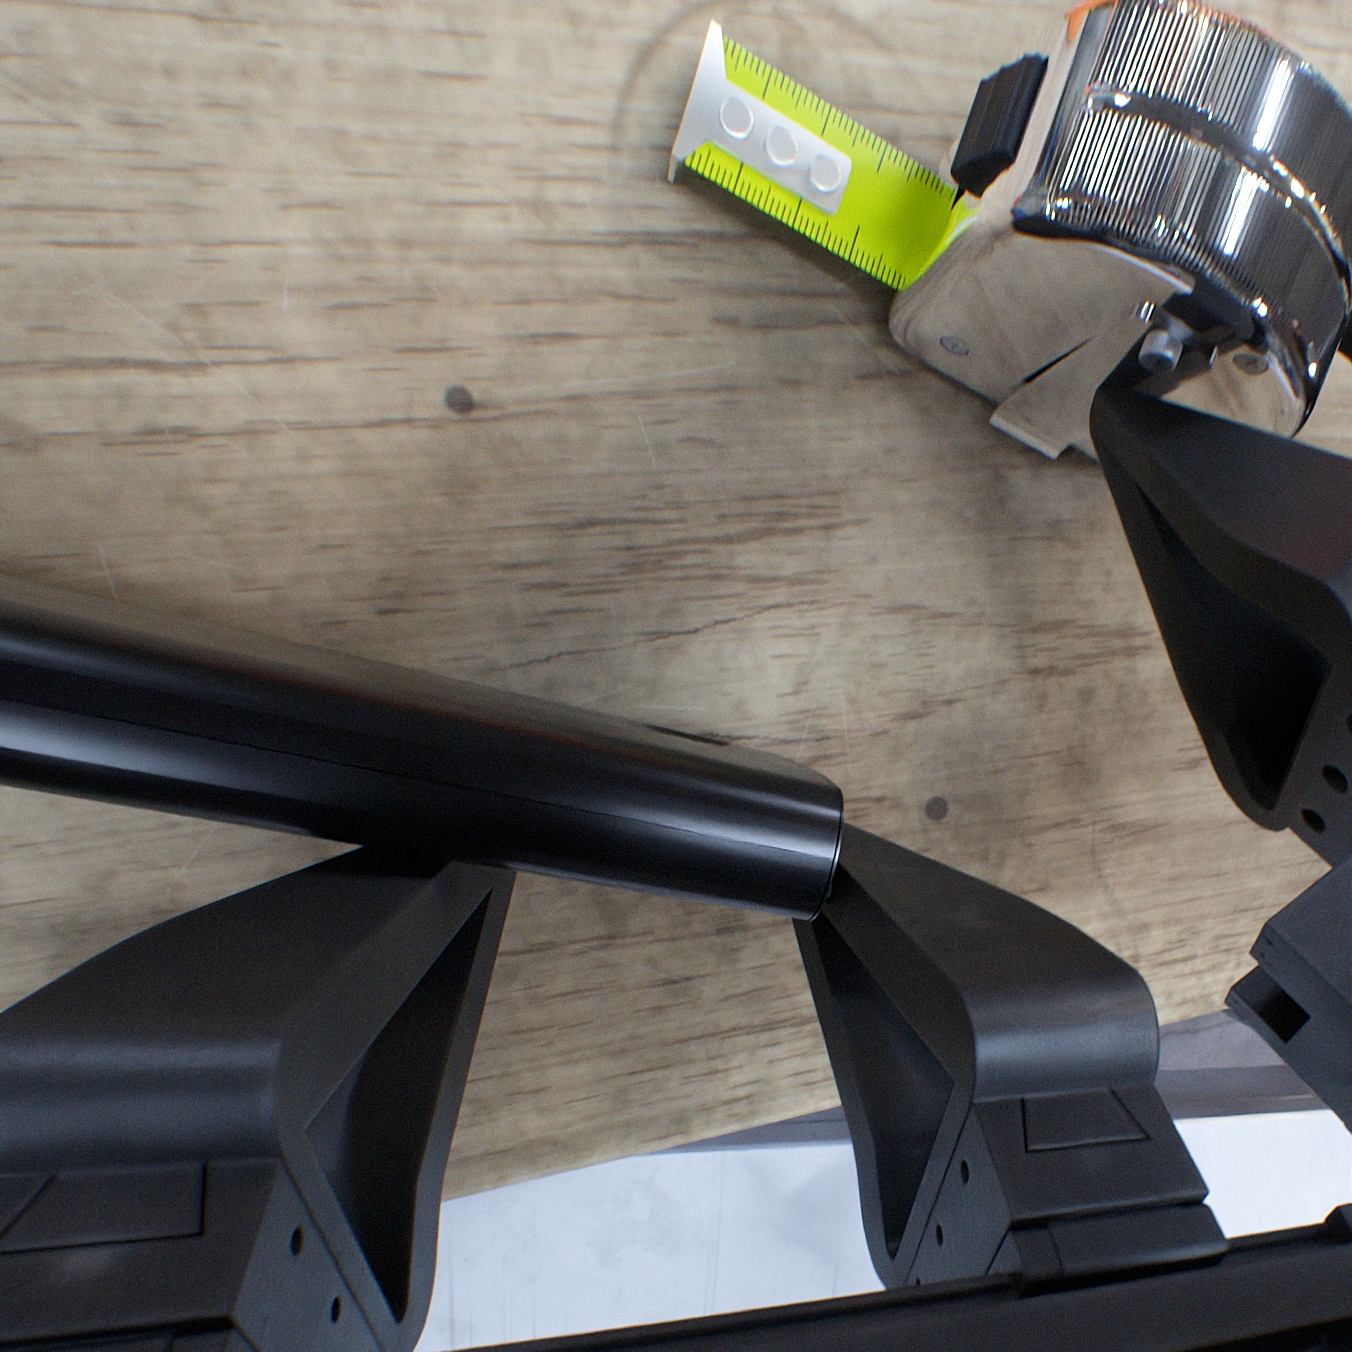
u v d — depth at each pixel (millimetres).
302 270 125
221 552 132
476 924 115
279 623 137
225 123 118
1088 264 111
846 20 138
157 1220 58
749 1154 297
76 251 117
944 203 130
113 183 116
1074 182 105
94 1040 60
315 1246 70
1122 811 199
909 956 91
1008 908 100
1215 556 108
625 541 150
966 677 178
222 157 119
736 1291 312
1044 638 181
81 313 119
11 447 120
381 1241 93
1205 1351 68
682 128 128
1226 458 113
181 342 123
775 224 144
